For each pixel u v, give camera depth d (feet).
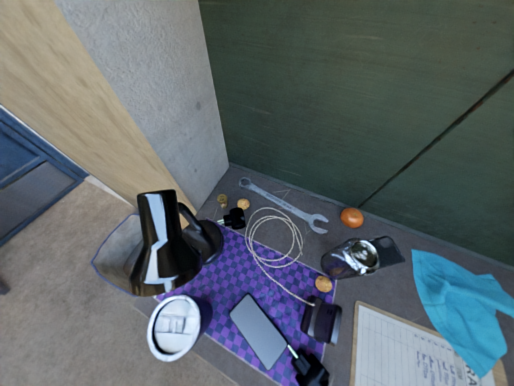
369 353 1.207
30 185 4.879
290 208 1.872
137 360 3.426
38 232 5.040
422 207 1.467
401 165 1.263
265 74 1.197
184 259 0.847
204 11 1.051
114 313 3.888
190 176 1.559
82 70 0.741
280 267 1.561
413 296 1.409
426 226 1.615
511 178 0.993
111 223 5.176
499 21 0.614
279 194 2.010
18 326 3.734
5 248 4.769
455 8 0.642
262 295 1.440
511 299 1.340
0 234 4.711
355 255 1.124
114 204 5.557
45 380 3.237
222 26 1.076
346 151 1.386
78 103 1.047
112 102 0.845
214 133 1.668
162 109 1.034
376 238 1.695
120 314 3.876
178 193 1.641
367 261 1.101
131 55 0.772
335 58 0.951
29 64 0.930
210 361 1.212
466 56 0.724
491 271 1.494
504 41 0.644
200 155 1.585
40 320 3.804
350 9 0.778
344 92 1.064
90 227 5.111
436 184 1.249
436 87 0.850
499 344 1.174
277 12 0.905
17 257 4.622
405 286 1.452
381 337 1.256
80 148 2.125
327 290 1.378
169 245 0.844
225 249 1.662
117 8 0.660
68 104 1.138
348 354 1.218
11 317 3.830
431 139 1.041
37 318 3.826
